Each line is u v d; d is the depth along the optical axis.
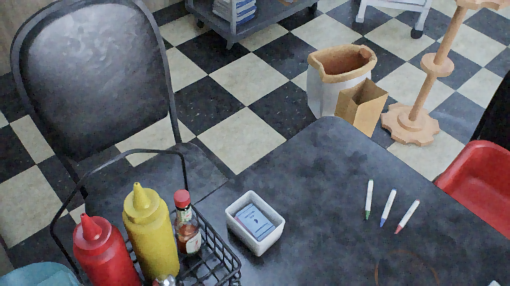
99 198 1.098
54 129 0.997
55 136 1.009
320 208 0.773
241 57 2.260
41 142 1.817
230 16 2.045
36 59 0.896
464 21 2.576
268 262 0.700
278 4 2.366
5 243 1.493
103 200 1.095
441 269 0.703
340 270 0.696
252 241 0.674
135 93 1.091
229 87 2.097
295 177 0.818
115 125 1.097
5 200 1.618
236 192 0.790
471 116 2.021
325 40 2.388
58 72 0.939
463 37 2.460
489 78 2.219
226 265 0.689
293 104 2.033
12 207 1.598
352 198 0.791
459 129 1.960
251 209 0.727
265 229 0.702
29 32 0.874
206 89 2.081
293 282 0.679
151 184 1.134
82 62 0.964
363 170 0.836
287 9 2.335
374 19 2.547
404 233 0.746
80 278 0.594
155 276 0.629
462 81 2.192
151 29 1.045
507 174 0.995
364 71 1.753
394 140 1.900
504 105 1.071
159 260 0.594
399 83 2.162
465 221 0.766
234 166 1.768
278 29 2.443
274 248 0.717
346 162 0.848
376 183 0.816
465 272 0.700
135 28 1.012
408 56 2.316
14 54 0.876
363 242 0.731
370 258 0.712
